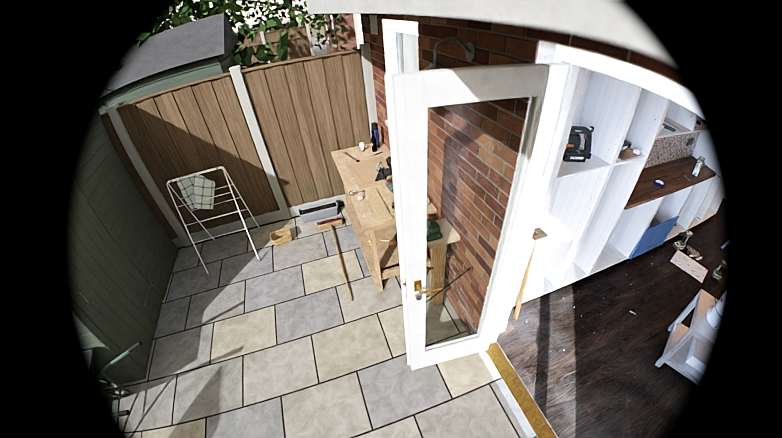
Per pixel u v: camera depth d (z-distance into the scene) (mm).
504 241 1481
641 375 2010
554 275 2574
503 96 971
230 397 2123
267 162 3257
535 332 2391
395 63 2512
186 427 1941
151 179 2894
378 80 2910
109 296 2072
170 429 1920
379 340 2440
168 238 3305
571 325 2406
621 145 1660
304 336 2510
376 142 3212
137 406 2033
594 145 1825
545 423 1860
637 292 2585
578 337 2317
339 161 3056
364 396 2105
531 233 1554
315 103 3070
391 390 2127
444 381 2152
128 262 2448
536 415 1906
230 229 3641
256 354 2397
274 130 3090
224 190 3314
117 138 2518
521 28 995
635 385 1962
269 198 3569
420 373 2210
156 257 2951
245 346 2458
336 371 2260
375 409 2032
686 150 2639
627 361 2111
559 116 1119
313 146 3352
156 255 2961
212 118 2787
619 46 679
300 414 2024
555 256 2500
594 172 1889
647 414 1787
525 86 960
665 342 2175
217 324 2639
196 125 2769
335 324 2582
